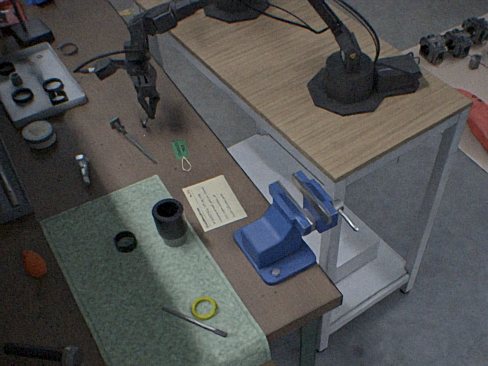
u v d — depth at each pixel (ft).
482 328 7.040
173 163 4.518
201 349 3.553
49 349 3.468
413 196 8.306
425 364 6.763
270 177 7.393
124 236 4.055
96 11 5.771
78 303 3.754
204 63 5.202
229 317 3.688
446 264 7.602
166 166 4.499
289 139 4.611
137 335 3.615
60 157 4.562
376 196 8.309
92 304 3.749
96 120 4.817
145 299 3.770
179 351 3.549
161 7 4.041
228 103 9.524
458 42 9.955
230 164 4.509
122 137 4.694
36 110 4.879
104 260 3.955
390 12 11.072
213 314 3.675
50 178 4.429
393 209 8.163
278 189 3.790
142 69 4.316
